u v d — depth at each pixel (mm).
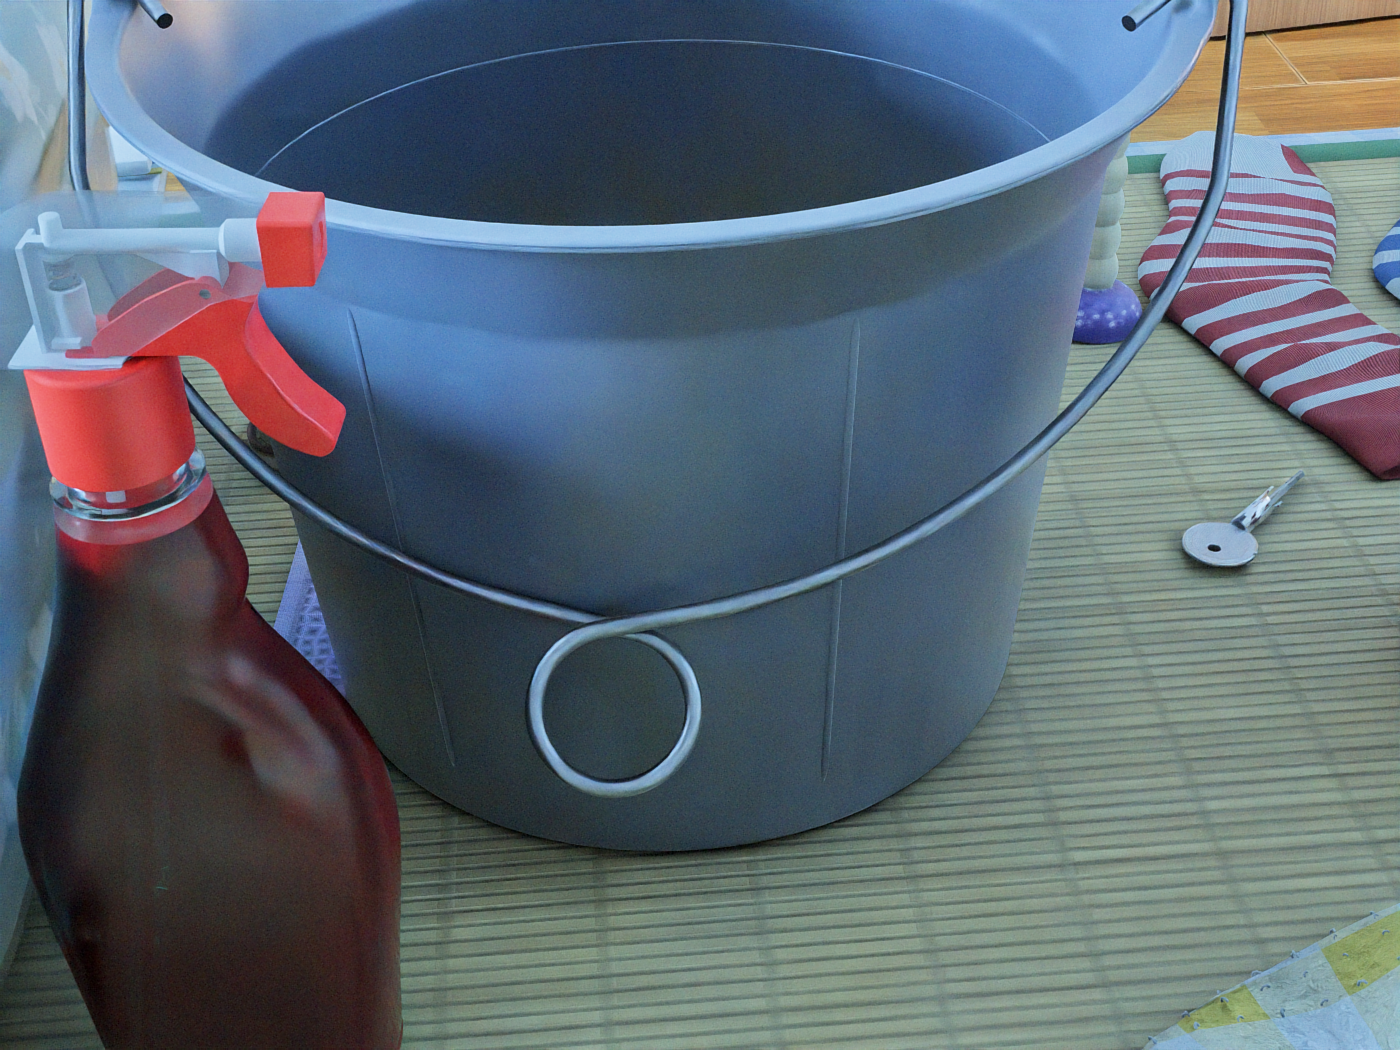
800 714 573
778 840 612
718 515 517
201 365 864
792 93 712
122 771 455
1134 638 688
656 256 451
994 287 511
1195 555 718
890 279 480
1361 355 816
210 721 450
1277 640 685
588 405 493
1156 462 778
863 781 605
